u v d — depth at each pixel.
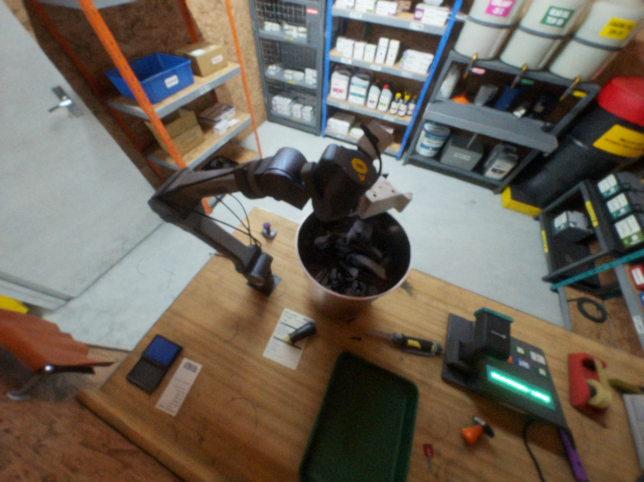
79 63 1.190
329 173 0.261
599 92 1.587
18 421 0.359
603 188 1.651
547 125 1.768
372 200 0.333
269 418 0.537
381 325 0.676
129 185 1.557
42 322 0.605
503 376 0.558
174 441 0.501
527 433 0.543
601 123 1.566
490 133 1.821
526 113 1.933
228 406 0.546
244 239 0.825
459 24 1.852
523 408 0.511
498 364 0.579
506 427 0.549
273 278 0.700
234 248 0.550
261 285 0.671
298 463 0.495
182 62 1.417
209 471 0.463
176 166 1.594
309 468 0.488
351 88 2.254
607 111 1.526
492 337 0.499
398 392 0.577
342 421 0.538
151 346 0.599
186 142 1.636
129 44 1.362
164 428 0.515
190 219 0.460
